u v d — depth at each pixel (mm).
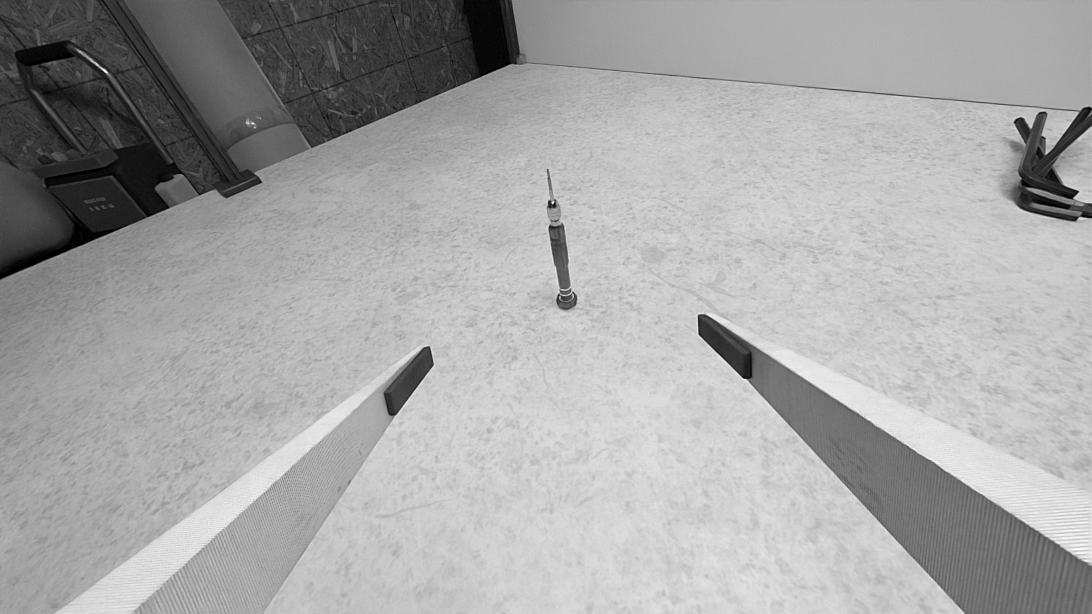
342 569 243
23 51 990
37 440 356
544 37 934
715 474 249
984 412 250
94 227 1114
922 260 346
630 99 722
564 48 913
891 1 527
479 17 1628
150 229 642
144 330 449
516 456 277
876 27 550
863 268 350
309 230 557
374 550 248
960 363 275
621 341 334
